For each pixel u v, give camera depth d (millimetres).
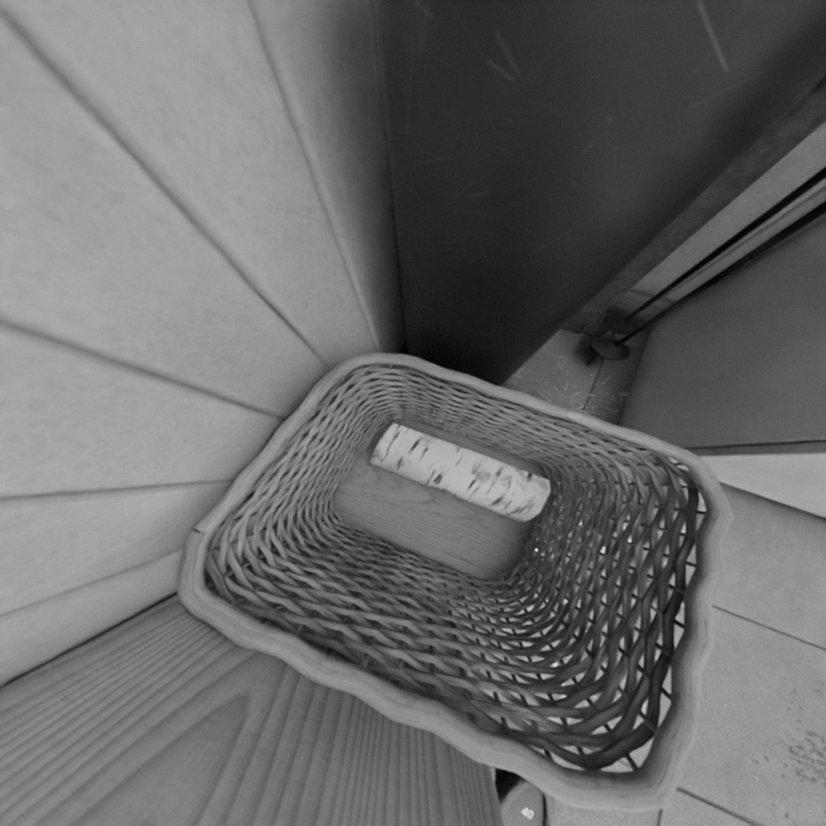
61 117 75
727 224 389
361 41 135
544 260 142
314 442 280
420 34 85
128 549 178
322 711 197
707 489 223
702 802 328
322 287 209
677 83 76
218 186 115
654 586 226
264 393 216
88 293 98
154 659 189
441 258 163
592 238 129
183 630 219
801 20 67
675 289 513
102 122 83
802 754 346
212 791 137
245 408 208
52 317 93
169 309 124
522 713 193
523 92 83
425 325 253
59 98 73
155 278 113
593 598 269
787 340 303
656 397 451
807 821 324
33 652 157
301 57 117
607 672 219
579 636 258
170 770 139
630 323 494
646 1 64
